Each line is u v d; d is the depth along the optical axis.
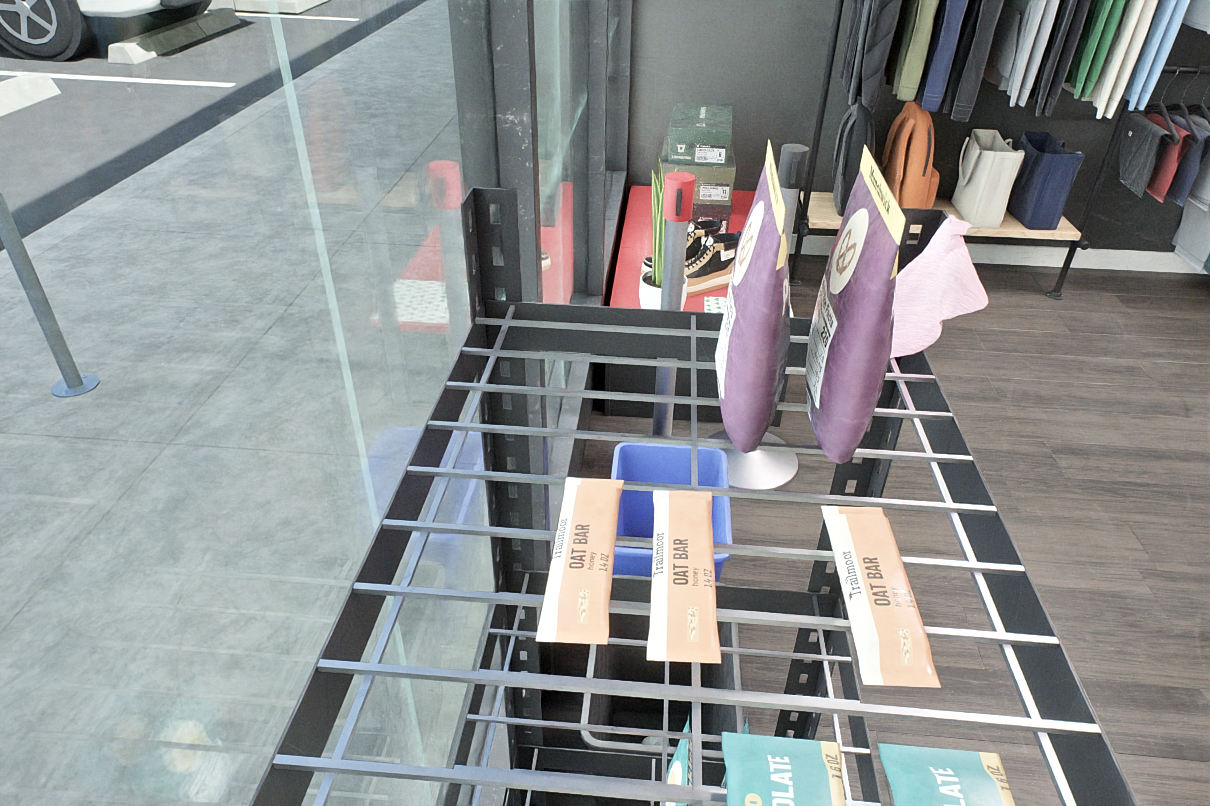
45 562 2.050
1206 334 3.153
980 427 2.614
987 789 0.336
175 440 2.468
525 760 1.117
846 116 3.218
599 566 0.427
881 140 3.400
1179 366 2.952
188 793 1.567
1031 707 0.388
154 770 1.604
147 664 1.806
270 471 2.357
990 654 1.876
